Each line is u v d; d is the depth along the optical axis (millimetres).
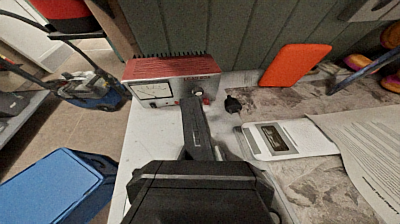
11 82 1385
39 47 1637
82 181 580
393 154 221
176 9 243
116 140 1040
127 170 205
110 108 1182
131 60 251
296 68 285
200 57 259
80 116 1216
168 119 277
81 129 1114
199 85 243
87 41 2568
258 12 269
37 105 1107
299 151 202
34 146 1005
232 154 223
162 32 278
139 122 271
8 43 1330
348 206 172
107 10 211
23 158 940
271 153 200
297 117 278
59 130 1107
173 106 304
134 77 209
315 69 389
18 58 1490
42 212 505
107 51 2235
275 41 342
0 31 1274
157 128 261
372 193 181
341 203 174
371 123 266
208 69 227
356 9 269
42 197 539
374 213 167
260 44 343
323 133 224
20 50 1410
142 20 251
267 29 306
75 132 1093
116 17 239
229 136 248
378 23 336
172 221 61
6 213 503
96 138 1053
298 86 355
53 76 1692
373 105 303
